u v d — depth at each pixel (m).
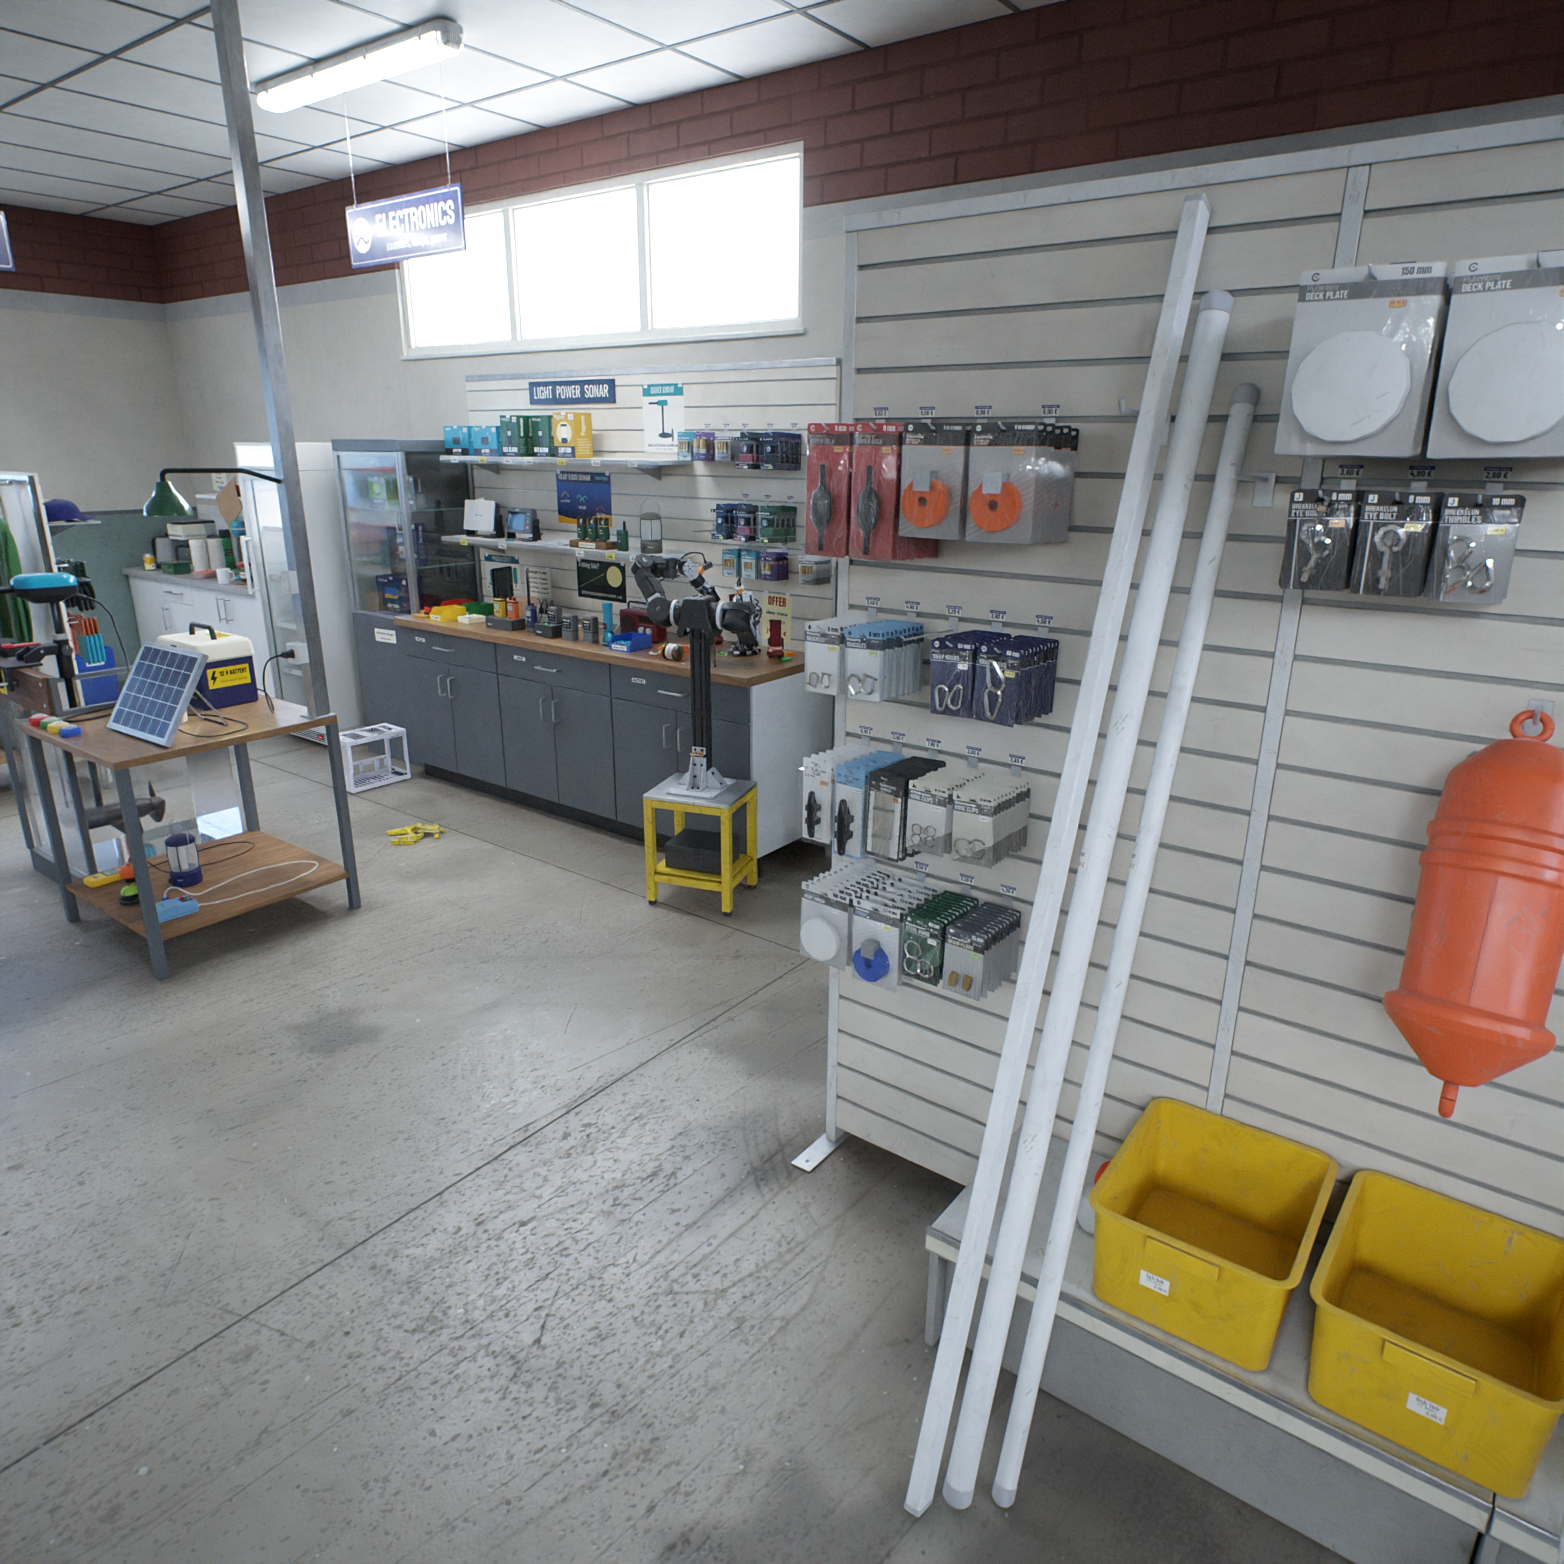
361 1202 2.621
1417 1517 1.699
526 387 5.416
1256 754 1.938
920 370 2.166
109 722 3.805
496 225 5.402
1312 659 1.853
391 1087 3.086
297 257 6.376
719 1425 2.034
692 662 4.082
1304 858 1.931
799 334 4.402
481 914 4.209
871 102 3.970
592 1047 3.294
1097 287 1.907
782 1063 3.215
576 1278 2.388
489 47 3.939
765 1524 1.849
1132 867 1.818
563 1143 2.845
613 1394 2.099
